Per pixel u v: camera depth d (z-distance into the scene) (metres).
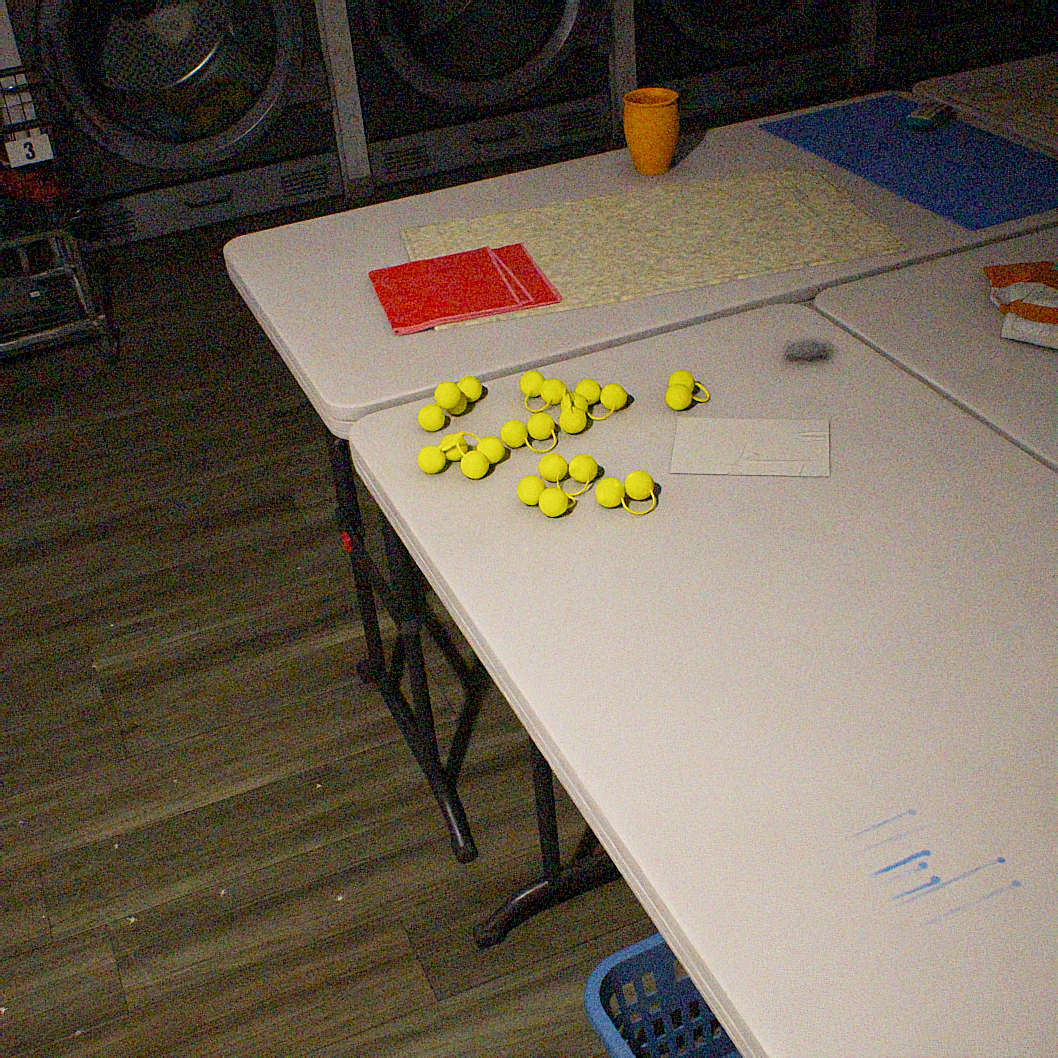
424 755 2.176
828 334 1.686
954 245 1.874
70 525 3.049
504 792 2.281
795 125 2.299
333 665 2.583
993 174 2.061
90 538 3.000
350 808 2.276
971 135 2.204
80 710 2.530
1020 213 1.935
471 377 1.601
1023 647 1.187
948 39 5.184
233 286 4.047
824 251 1.876
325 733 2.431
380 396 1.641
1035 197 1.979
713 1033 1.875
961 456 1.441
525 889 2.009
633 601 1.281
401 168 4.578
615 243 1.949
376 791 2.304
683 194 2.081
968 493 1.384
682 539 1.356
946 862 1.000
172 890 2.157
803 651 1.205
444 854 2.179
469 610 1.290
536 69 4.551
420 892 2.119
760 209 2.011
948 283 1.778
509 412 1.587
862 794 1.061
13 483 3.217
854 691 1.158
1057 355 1.602
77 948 2.075
